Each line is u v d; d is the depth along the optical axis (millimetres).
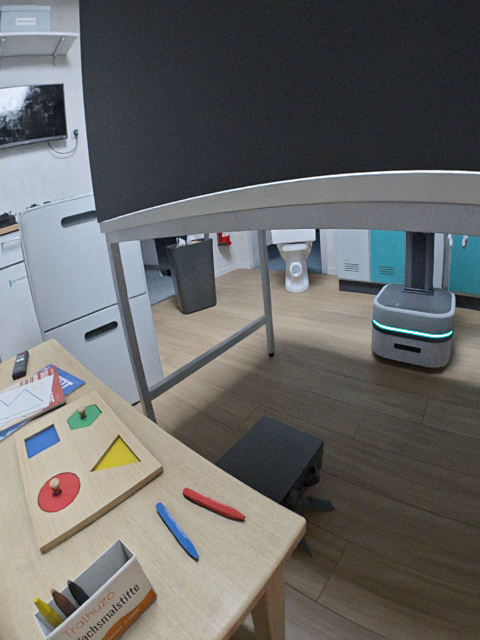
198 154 494
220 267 3602
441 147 249
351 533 679
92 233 1130
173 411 1313
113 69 597
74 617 148
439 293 1361
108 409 496
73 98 1961
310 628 483
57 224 1022
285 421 1155
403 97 258
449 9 182
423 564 535
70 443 416
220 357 1727
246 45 363
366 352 1521
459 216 270
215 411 1279
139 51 516
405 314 1238
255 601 221
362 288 2343
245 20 347
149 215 658
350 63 283
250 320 2173
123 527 294
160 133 545
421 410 1036
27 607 189
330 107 321
